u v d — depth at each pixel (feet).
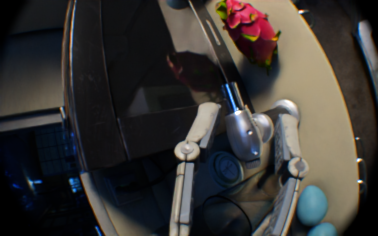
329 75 0.685
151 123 0.615
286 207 0.193
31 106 1.394
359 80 2.222
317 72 0.736
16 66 1.332
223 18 0.762
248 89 1.086
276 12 0.841
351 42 2.201
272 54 0.924
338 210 0.619
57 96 1.638
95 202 1.575
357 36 1.807
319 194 0.657
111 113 0.542
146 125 0.601
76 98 0.485
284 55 0.868
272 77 0.949
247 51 0.850
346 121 0.631
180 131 0.671
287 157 0.259
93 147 0.471
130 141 0.548
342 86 2.567
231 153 1.248
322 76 0.717
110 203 1.593
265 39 0.769
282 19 0.826
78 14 0.569
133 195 1.626
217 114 0.354
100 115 0.518
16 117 1.290
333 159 0.692
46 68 1.620
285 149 0.272
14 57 1.321
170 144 0.628
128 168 1.875
